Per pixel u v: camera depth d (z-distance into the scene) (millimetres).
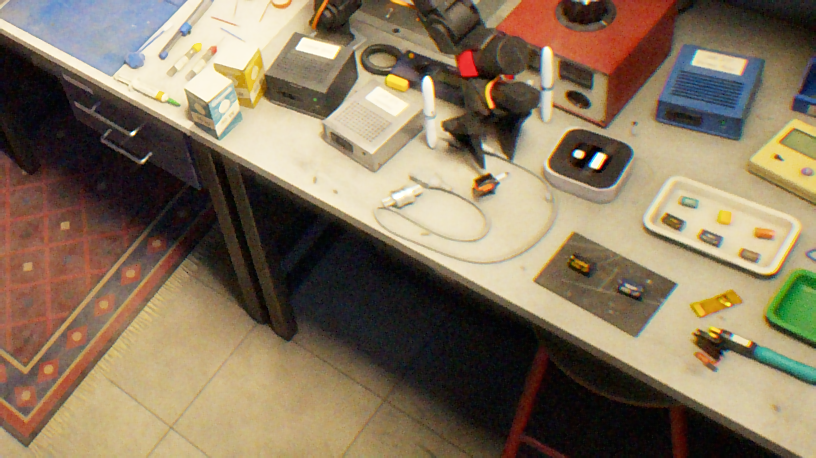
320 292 2780
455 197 1955
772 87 1939
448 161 2006
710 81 1918
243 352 2731
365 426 2541
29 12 2552
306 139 2117
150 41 2388
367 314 2710
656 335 1721
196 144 2313
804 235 1765
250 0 2392
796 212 1791
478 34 1897
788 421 1606
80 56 2417
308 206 2758
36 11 2548
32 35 2505
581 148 1910
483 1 2137
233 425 2621
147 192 3110
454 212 1937
